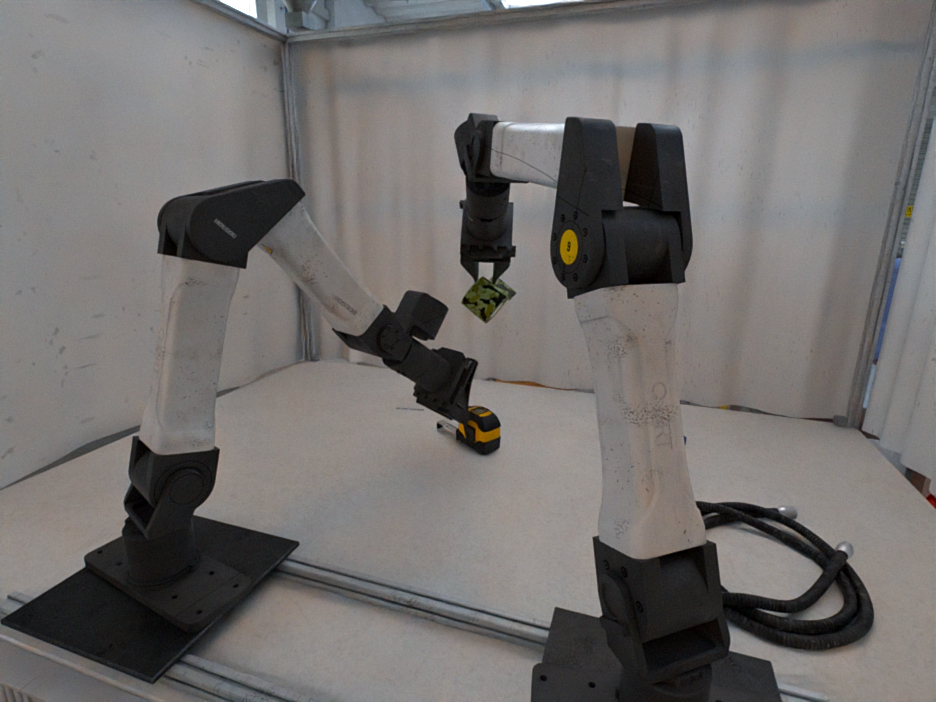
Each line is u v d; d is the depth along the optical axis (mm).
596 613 538
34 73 766
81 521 682
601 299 367
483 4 6201
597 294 371
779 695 420
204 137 1064
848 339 1022
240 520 689
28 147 766
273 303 1314
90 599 512
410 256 1294
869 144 934
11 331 756
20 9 740
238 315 1186
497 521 695
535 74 1095
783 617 520
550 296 1184
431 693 446
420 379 763
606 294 362
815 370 1042
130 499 537
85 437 901
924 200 882
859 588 563
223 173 1114
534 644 489
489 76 1115
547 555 628
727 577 594
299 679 457
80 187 851
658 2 955
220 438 933
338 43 1210
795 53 946
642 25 1009
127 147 907
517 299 1219
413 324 721
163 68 949
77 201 848
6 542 637
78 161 844
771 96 967
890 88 907
